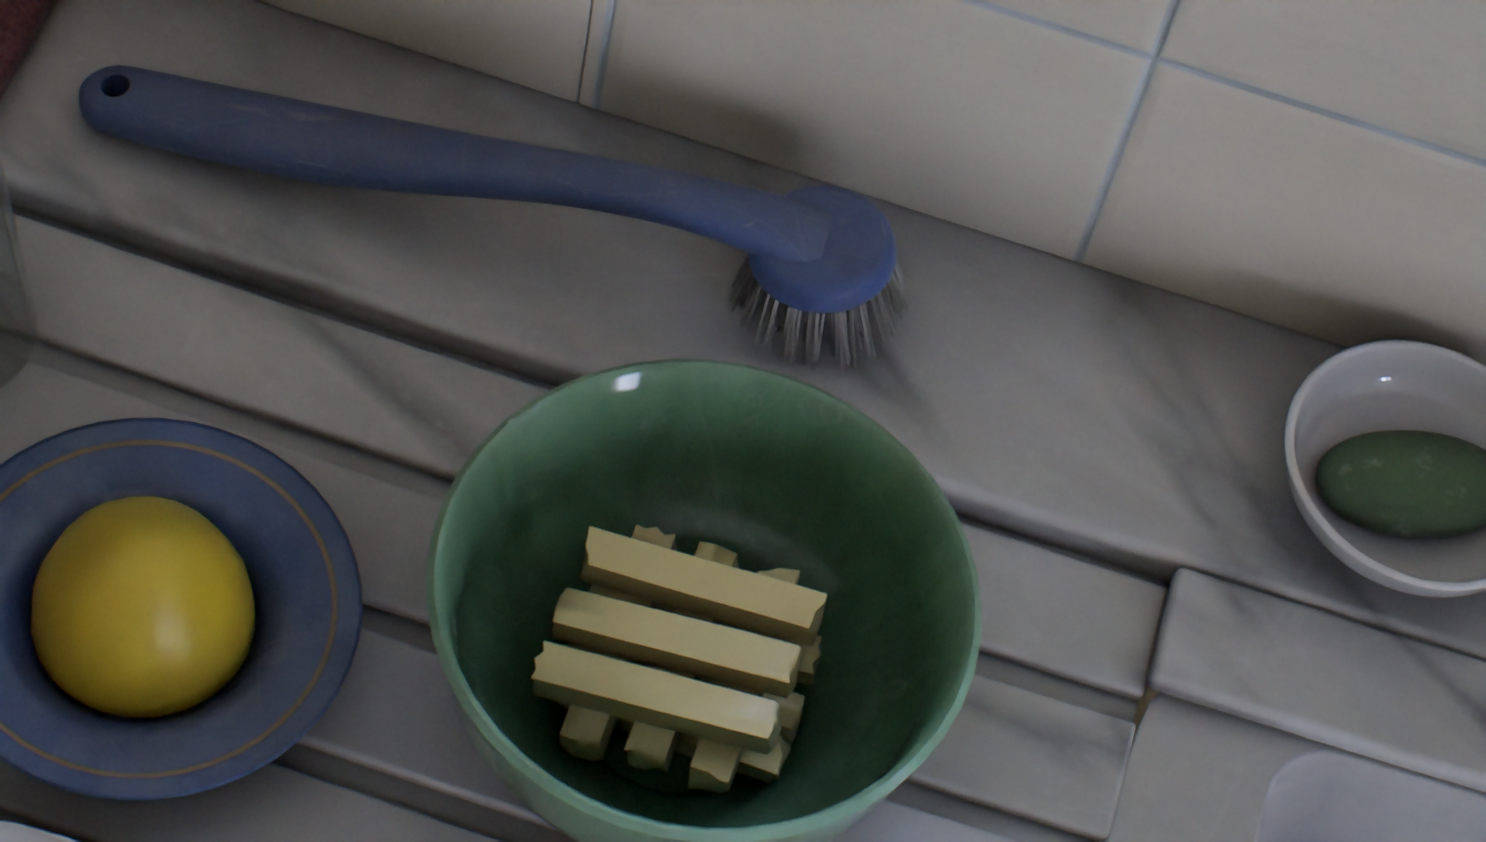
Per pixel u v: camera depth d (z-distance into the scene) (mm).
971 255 894
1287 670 822
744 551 805
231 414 828
